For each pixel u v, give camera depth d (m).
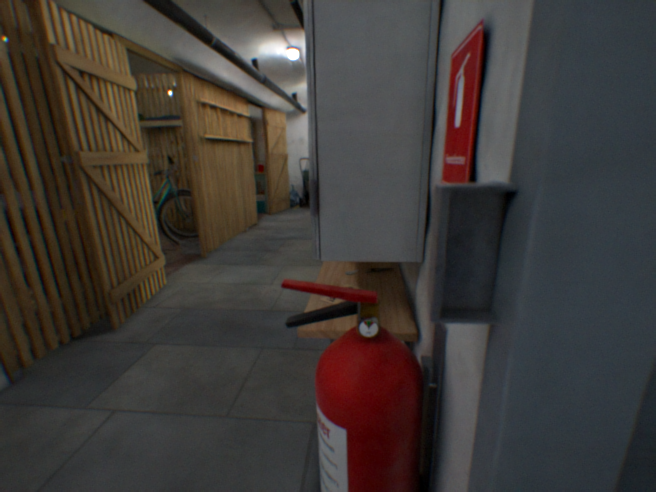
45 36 1.682
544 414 0.245
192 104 3.479
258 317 2.360
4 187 1.660
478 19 0.328
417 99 0.533
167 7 2.190
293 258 3.707
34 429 1.412
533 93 0.206
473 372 0.340
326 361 0.470
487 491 0.274
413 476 0.482
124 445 1.325
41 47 1.842
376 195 0.584
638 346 0.223
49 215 1.899
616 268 0.209
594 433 0.246
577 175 0.196
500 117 0.283
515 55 0.257
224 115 4.248
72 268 2.053
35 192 1.826
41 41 1.841
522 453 0.257
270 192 6.372
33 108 1.801
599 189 0.197
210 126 3.730
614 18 0.172
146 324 2.291
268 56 4.050
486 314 0.263
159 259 2.790
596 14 0.173
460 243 0.257
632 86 0.180
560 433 0.248
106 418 1.466
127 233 2.384
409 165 0.564
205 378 1.718
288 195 7.098
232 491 1.134
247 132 5.101
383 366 0.434
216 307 2.531
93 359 1.900
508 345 0.237
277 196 6.579
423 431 0.614
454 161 0.396
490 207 0.247
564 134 0.190
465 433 0.367
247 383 1.674
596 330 0.222
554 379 0.236
